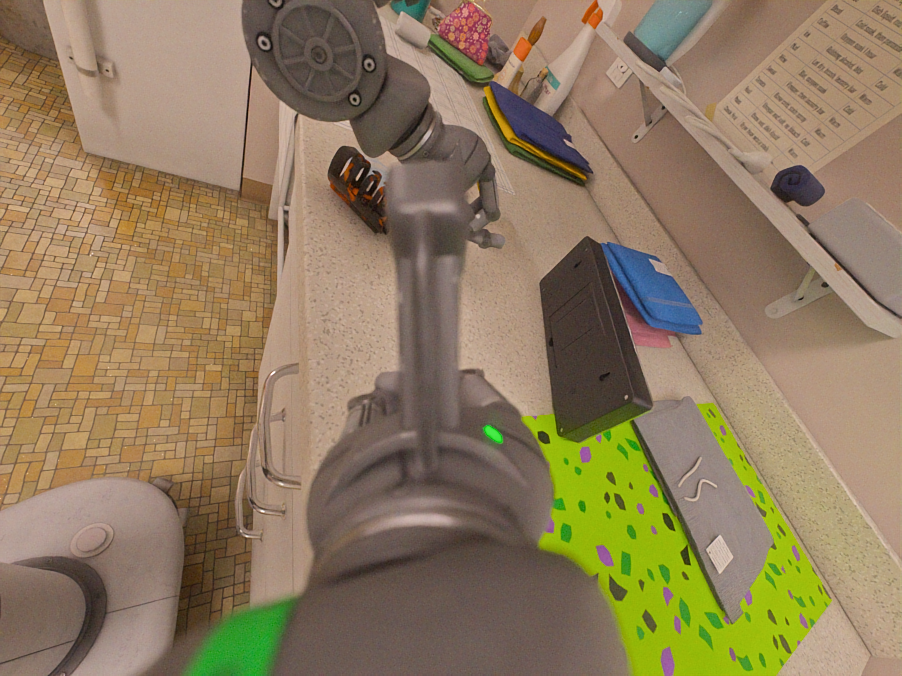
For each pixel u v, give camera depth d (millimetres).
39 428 774
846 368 477
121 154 1186
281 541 456
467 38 800
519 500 67
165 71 1029
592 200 805
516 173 658
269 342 783
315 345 270
